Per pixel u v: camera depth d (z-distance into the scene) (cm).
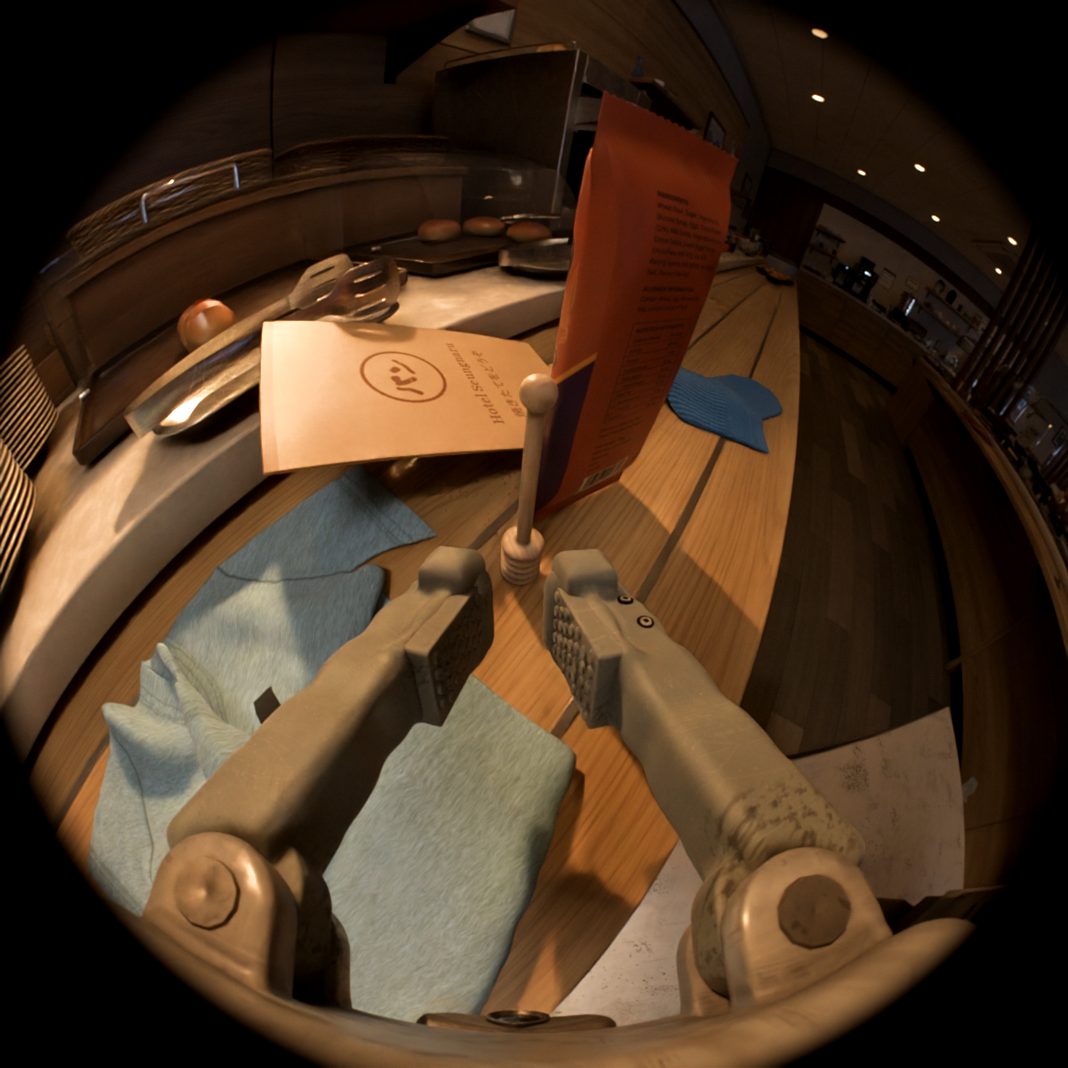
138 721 8.5
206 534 17.0
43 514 9.1
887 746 22.8
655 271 9.6
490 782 12.1
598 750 14.1
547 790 11.8
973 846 34.1
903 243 244.5
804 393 242.9
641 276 9.5
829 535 142.5
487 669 15.7
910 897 11.6
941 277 232.7
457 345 24.1
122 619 12.1
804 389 248.9
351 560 17.6
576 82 31.6
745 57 82.1
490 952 7.2
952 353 286.2
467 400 20.6
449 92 38.5
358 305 20.8
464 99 39.4
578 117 38.4
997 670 69.3
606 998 10.7
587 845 11.4
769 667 100.4
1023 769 32.9
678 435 28.7
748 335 52.9
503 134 44.2
